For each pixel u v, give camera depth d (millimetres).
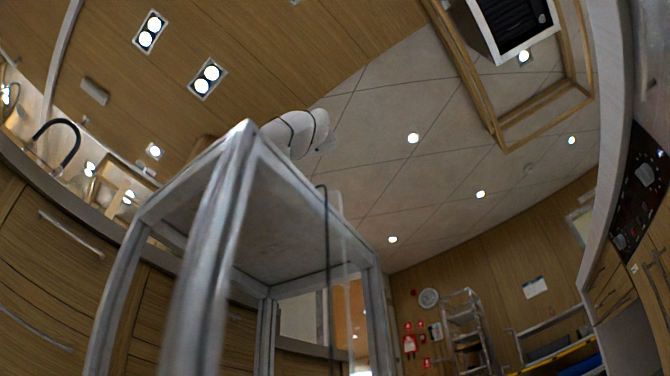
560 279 2571
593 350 1814
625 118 325
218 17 1491
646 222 375
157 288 584
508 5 1257
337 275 684
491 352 2684
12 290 242
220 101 1958
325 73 1876
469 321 3013
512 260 3168
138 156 2237
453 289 3532
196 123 2072
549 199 3188
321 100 2150
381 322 543
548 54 1801
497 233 3525
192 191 435
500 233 3493
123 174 2375
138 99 1822
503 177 2893
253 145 386
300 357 906
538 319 2516
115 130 1988
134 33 1426
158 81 1749
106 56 1485
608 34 247
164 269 615
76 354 317
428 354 3203
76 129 853
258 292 732
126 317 471
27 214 337
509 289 2990
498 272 3220
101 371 267
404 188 2930
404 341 3479
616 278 639
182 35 1532
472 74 1589
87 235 474
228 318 718
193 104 1944
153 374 448
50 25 1082
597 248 729
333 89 2086
